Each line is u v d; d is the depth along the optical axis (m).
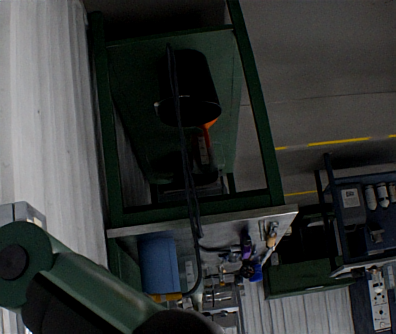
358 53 2.386
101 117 1.847
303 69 2.557
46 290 0.078
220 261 2.516
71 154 1.441
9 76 0.929
